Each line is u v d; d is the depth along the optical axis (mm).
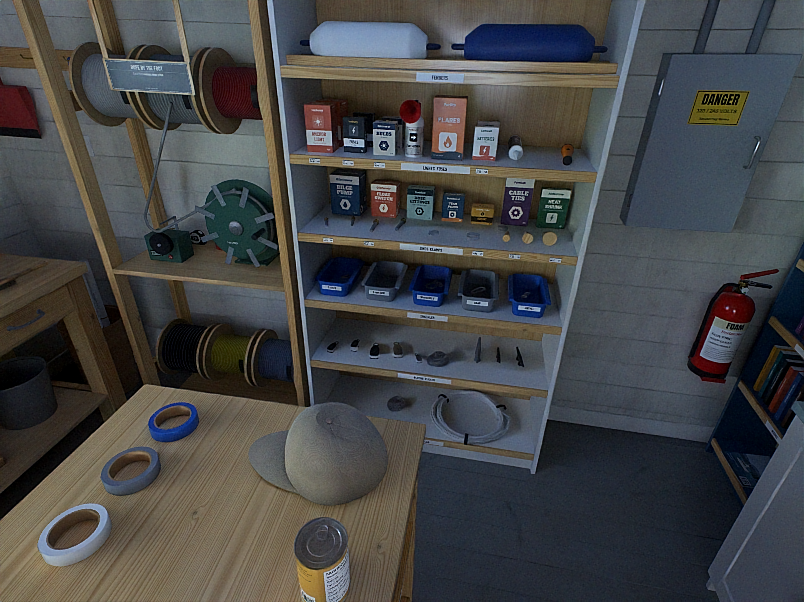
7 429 2124
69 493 829
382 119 1749
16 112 2164
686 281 2045
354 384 2578
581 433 2455
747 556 1544
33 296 1849
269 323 2584
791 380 1870
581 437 2431
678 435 2430
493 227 1921
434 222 1961
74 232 2527
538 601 1723
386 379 2607
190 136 2141
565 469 2247
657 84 1686
